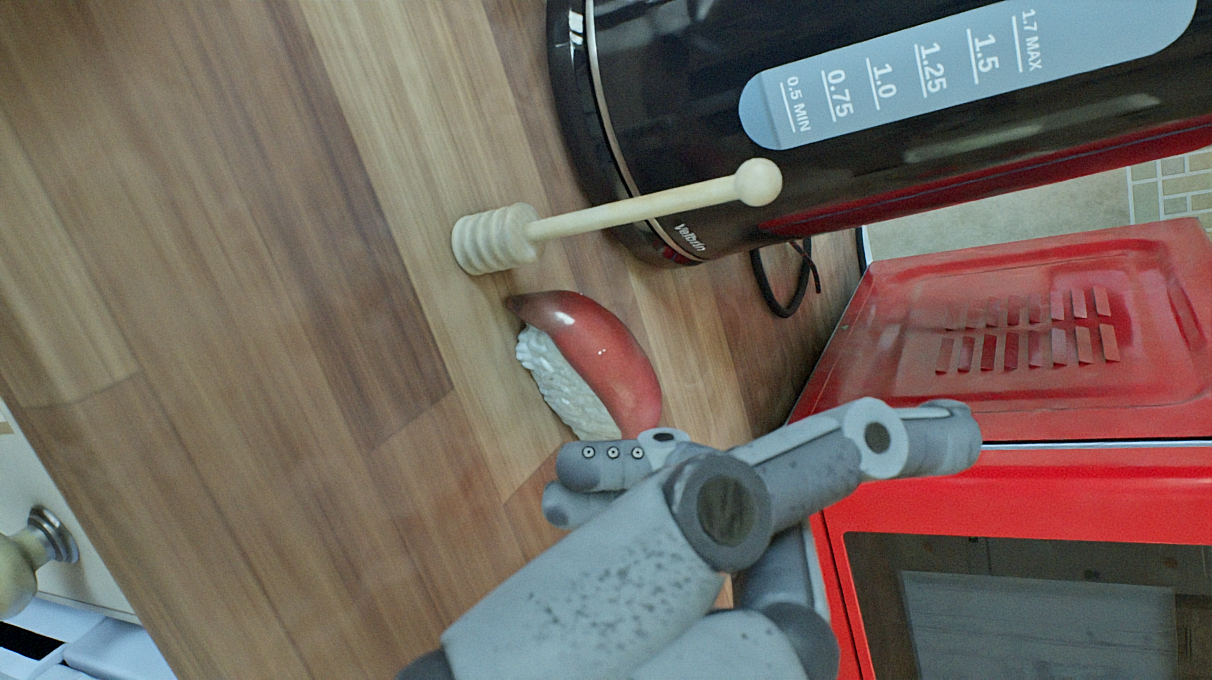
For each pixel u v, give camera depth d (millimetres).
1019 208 665
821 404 469
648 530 122
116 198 160
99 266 156
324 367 201
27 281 145
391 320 222
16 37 146
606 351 253
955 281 593
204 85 179
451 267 246
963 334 503
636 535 121
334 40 213
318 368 200
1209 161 586
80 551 277
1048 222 659
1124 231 576
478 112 264
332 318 205
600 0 284
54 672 304
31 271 145
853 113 253
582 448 198
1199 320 422
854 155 265
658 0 271
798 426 150
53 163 150
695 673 110
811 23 246
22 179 145
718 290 427
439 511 232
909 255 728
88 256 154
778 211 297
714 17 261
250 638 177
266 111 193
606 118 288
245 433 180
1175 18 206
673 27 268
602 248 326
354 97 218
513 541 260
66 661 316
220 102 182
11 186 144
